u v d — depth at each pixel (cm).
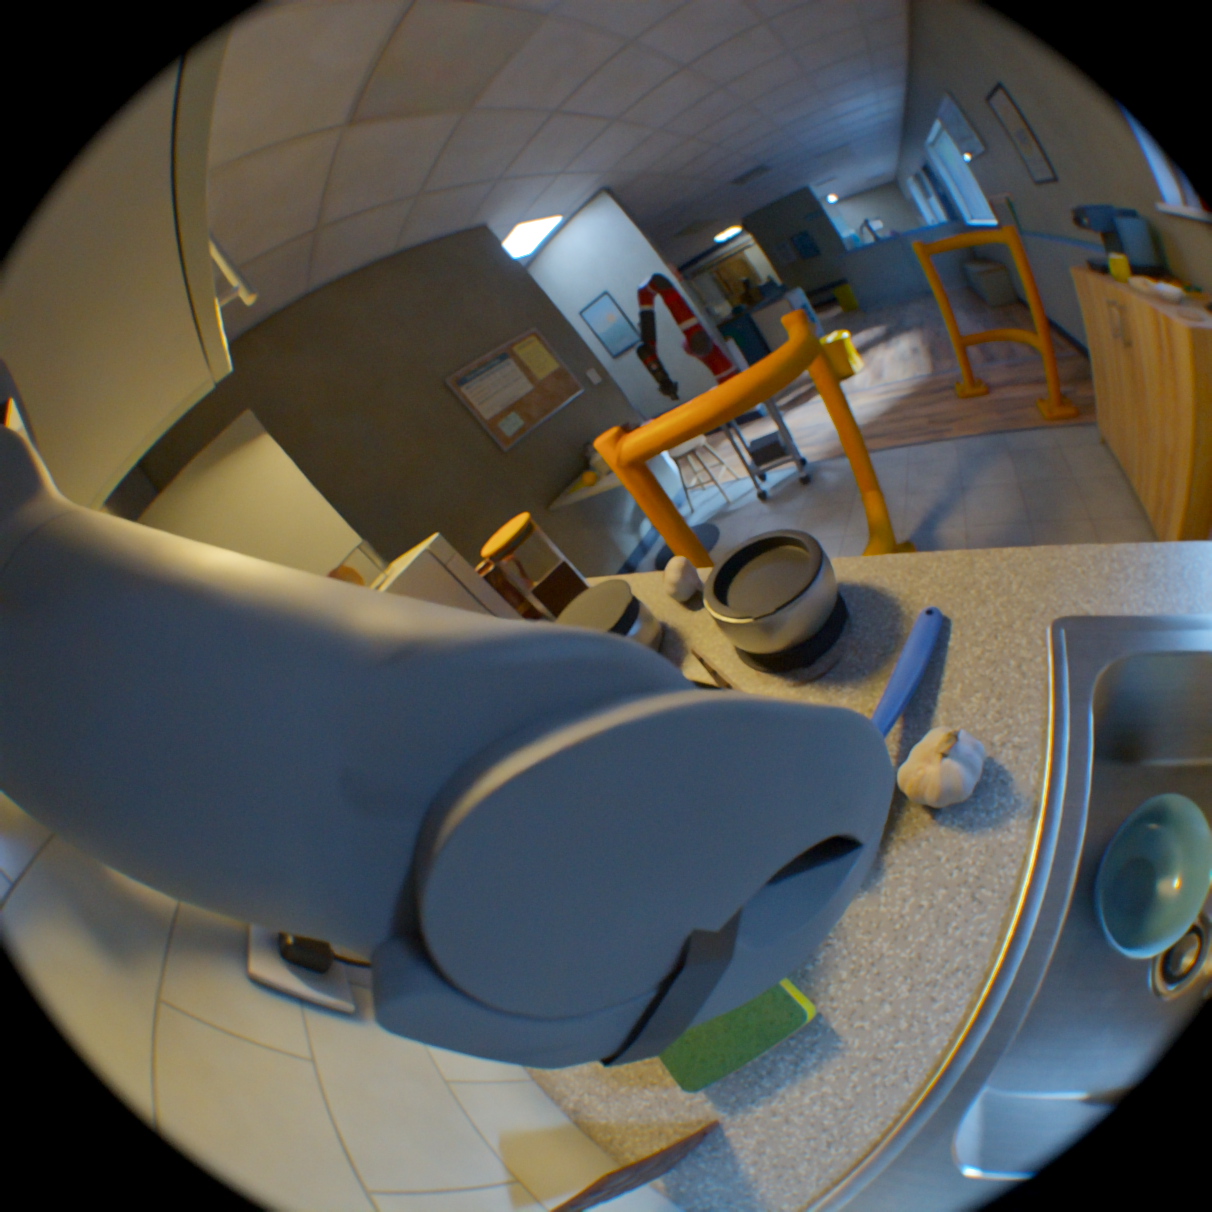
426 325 179.6
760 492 240.5
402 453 179.0
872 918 17.3
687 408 81.6
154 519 53.4
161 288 6.8
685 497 315.3
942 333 262.7
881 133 210.6
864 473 119.1
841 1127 6.3
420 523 187.1
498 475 214.7
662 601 58.5
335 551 88.2
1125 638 14.4
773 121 170.4
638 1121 11.6
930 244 125.5
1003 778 17.5
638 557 281.8
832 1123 6.8
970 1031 7.2
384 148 70.9
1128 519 69.3
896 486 174.5
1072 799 12.6
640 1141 9.9
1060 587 21.5
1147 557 14.7
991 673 22.8
